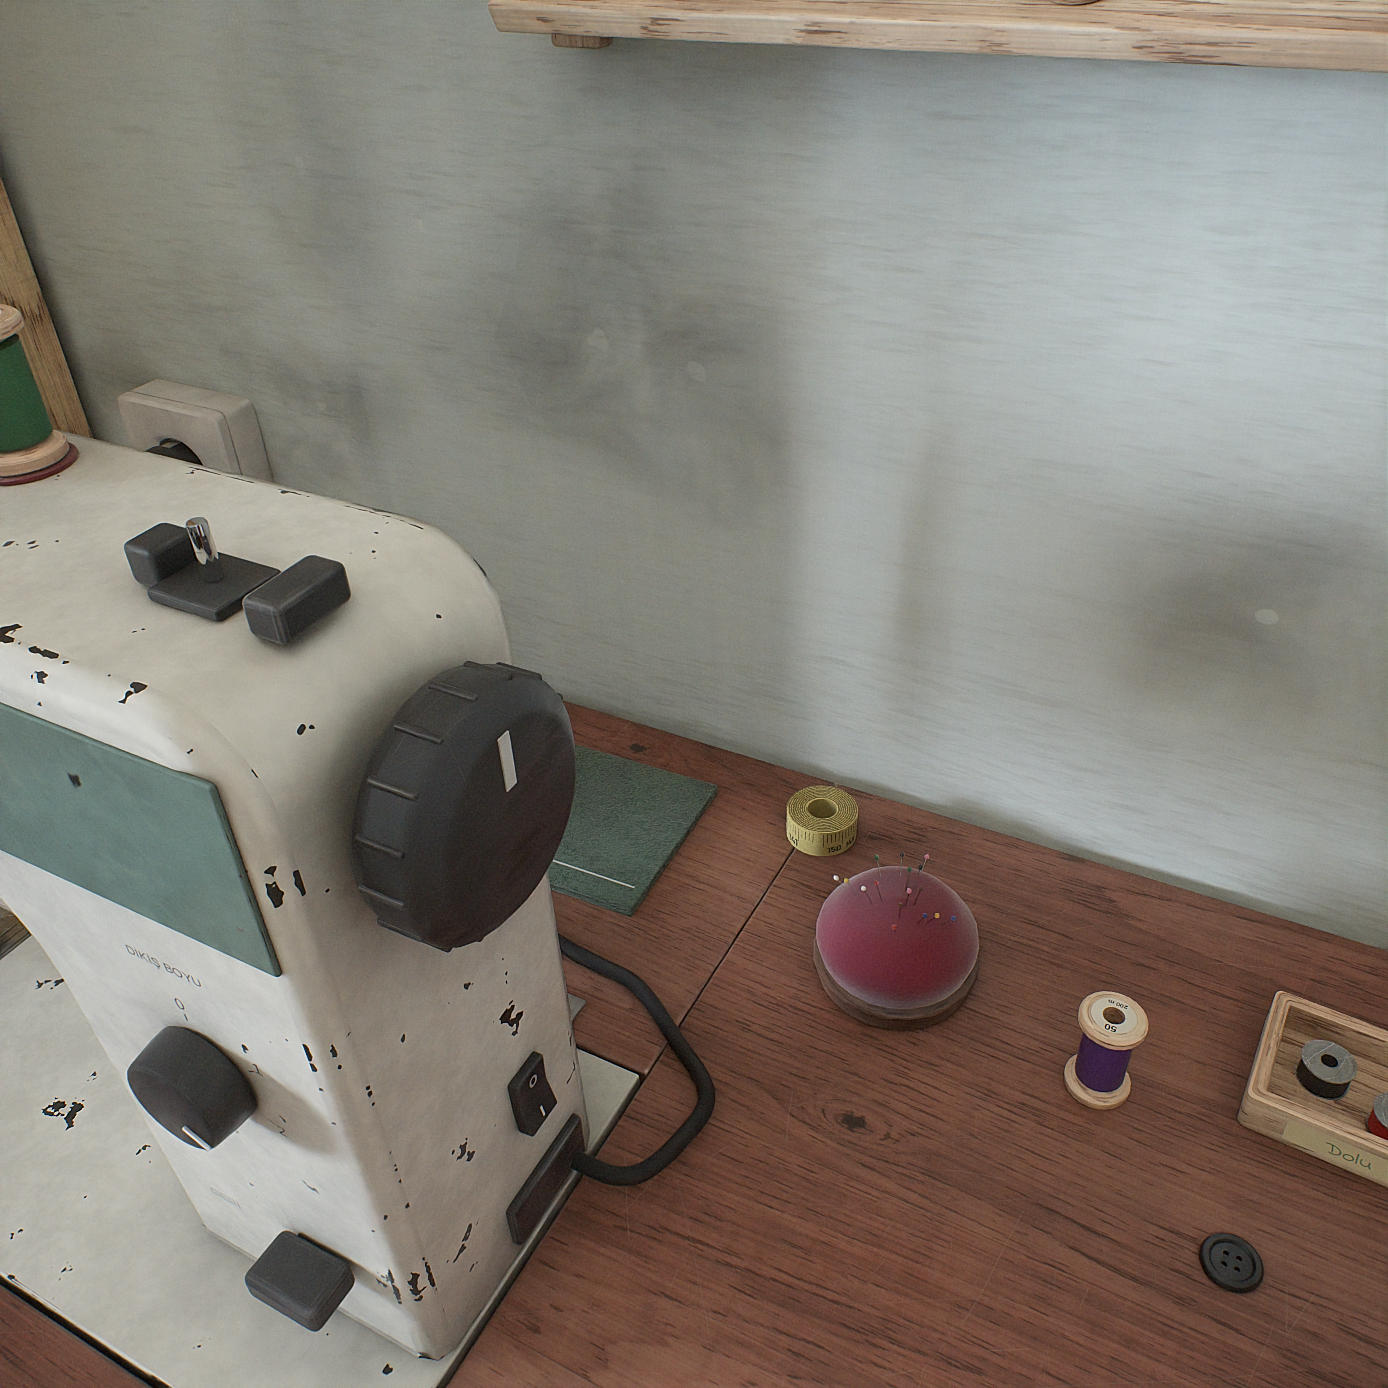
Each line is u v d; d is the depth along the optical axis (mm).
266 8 569
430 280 611
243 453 725
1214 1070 498
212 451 716
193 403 716
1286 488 470
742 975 547
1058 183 450
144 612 292
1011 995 533
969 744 610
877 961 504
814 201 496
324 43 564
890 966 502
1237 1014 520
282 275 657
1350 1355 406
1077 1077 489
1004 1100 490
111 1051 387
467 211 578
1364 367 435
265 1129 360
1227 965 542
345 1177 350
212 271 680
